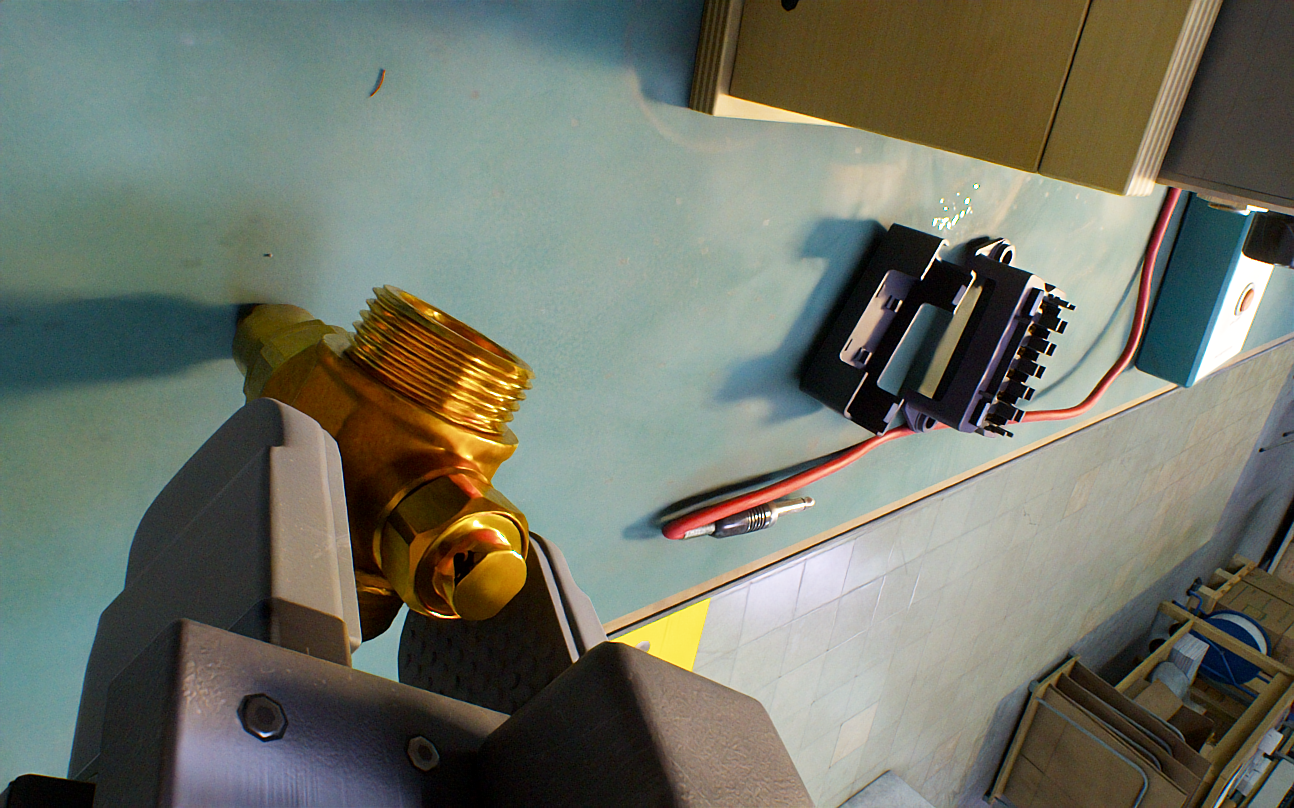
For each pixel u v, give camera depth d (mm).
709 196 277
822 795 2899
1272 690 4595
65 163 165
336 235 205
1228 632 5219
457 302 234
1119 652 5015
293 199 195
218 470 123
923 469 456
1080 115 174
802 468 379
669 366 298
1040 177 410
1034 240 432
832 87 220
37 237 167
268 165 189
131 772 66
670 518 333
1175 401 3661
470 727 94
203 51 172
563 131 233
